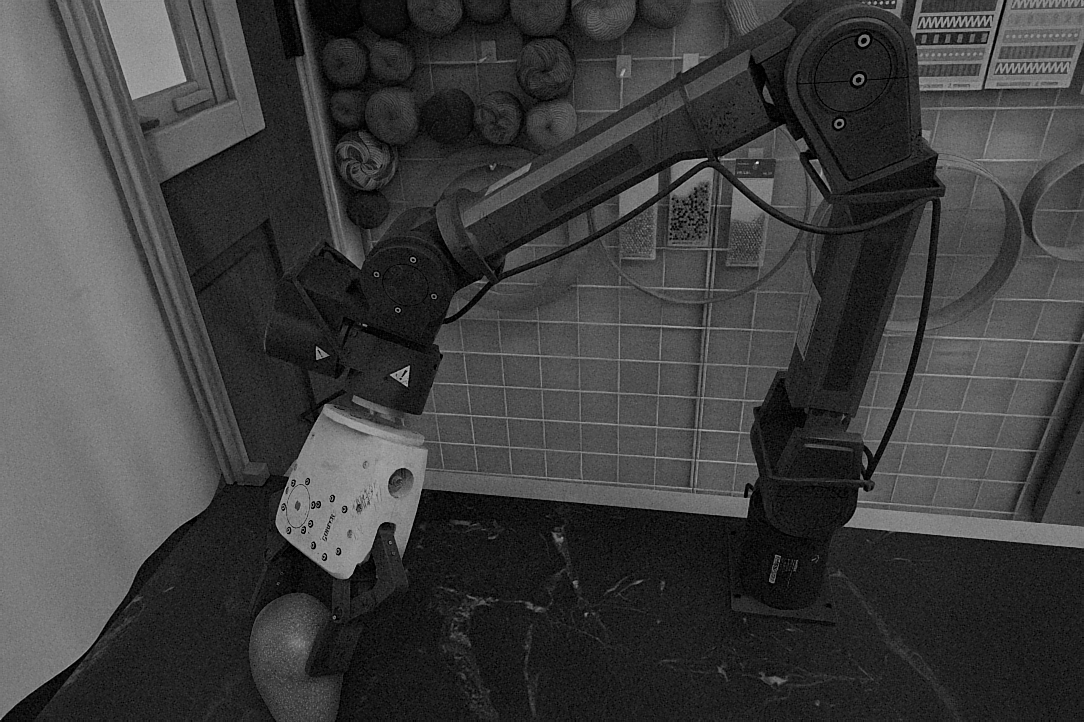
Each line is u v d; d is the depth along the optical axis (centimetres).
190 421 68.9
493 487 72.3
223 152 94.0
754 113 39.0
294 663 48.8
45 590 53.4
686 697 51.8
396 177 127.5
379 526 48.7
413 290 45.6
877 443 139.5
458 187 126.6
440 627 57.9
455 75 116.8
